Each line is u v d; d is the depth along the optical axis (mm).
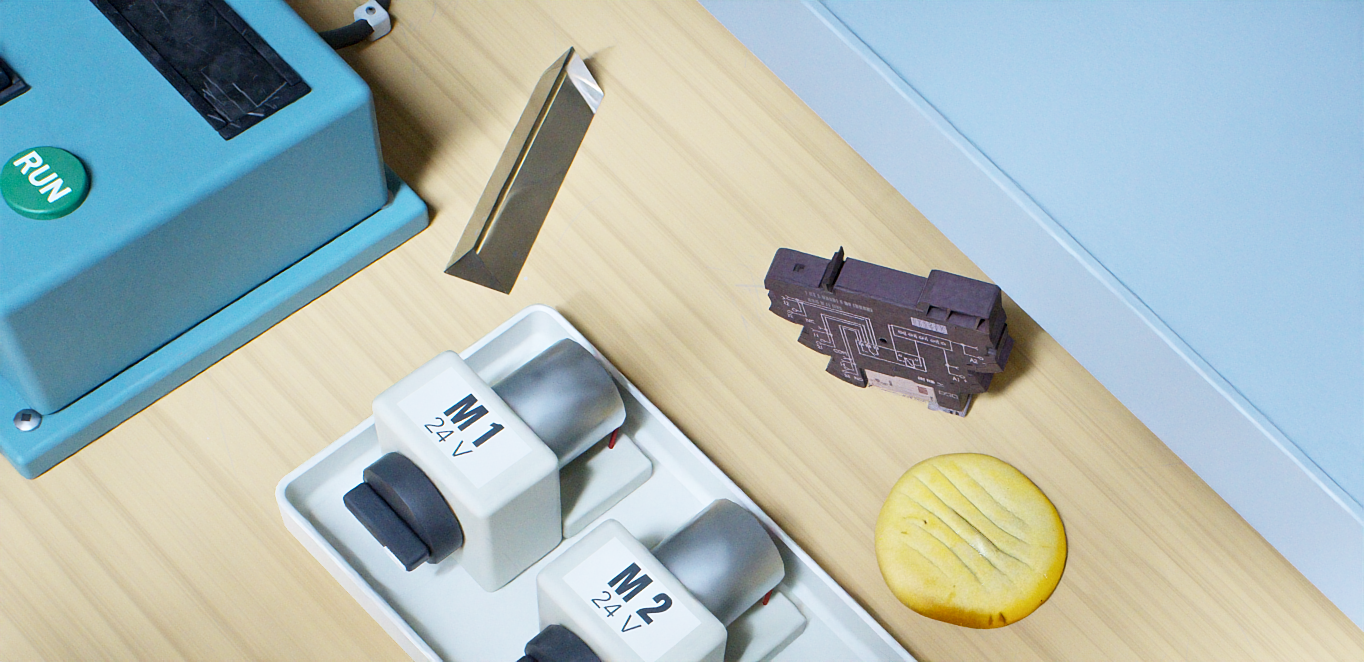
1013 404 747
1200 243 492
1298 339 485
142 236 628
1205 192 498
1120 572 726
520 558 668
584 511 682
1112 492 739
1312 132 512
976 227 502
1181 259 488
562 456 661
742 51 793
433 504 631
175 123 642
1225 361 478
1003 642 706
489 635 669
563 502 681
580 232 745
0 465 668
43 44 645
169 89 647
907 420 737
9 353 626
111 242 622
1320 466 471
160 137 639
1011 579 702
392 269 725
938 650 701
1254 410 469
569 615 616
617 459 691
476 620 671
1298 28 526
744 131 777
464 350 692
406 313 718
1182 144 503
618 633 612
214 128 642
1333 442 474
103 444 678
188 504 674
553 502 654
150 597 658
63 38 648
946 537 704
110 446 678
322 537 655
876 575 708
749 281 749
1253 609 729
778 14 507
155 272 646
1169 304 482
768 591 663
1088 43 511
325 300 715
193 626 657
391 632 658
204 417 688
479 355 697
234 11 661
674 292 742
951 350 683
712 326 738
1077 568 724
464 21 775
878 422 734
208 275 668
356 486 643
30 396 649
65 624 650
